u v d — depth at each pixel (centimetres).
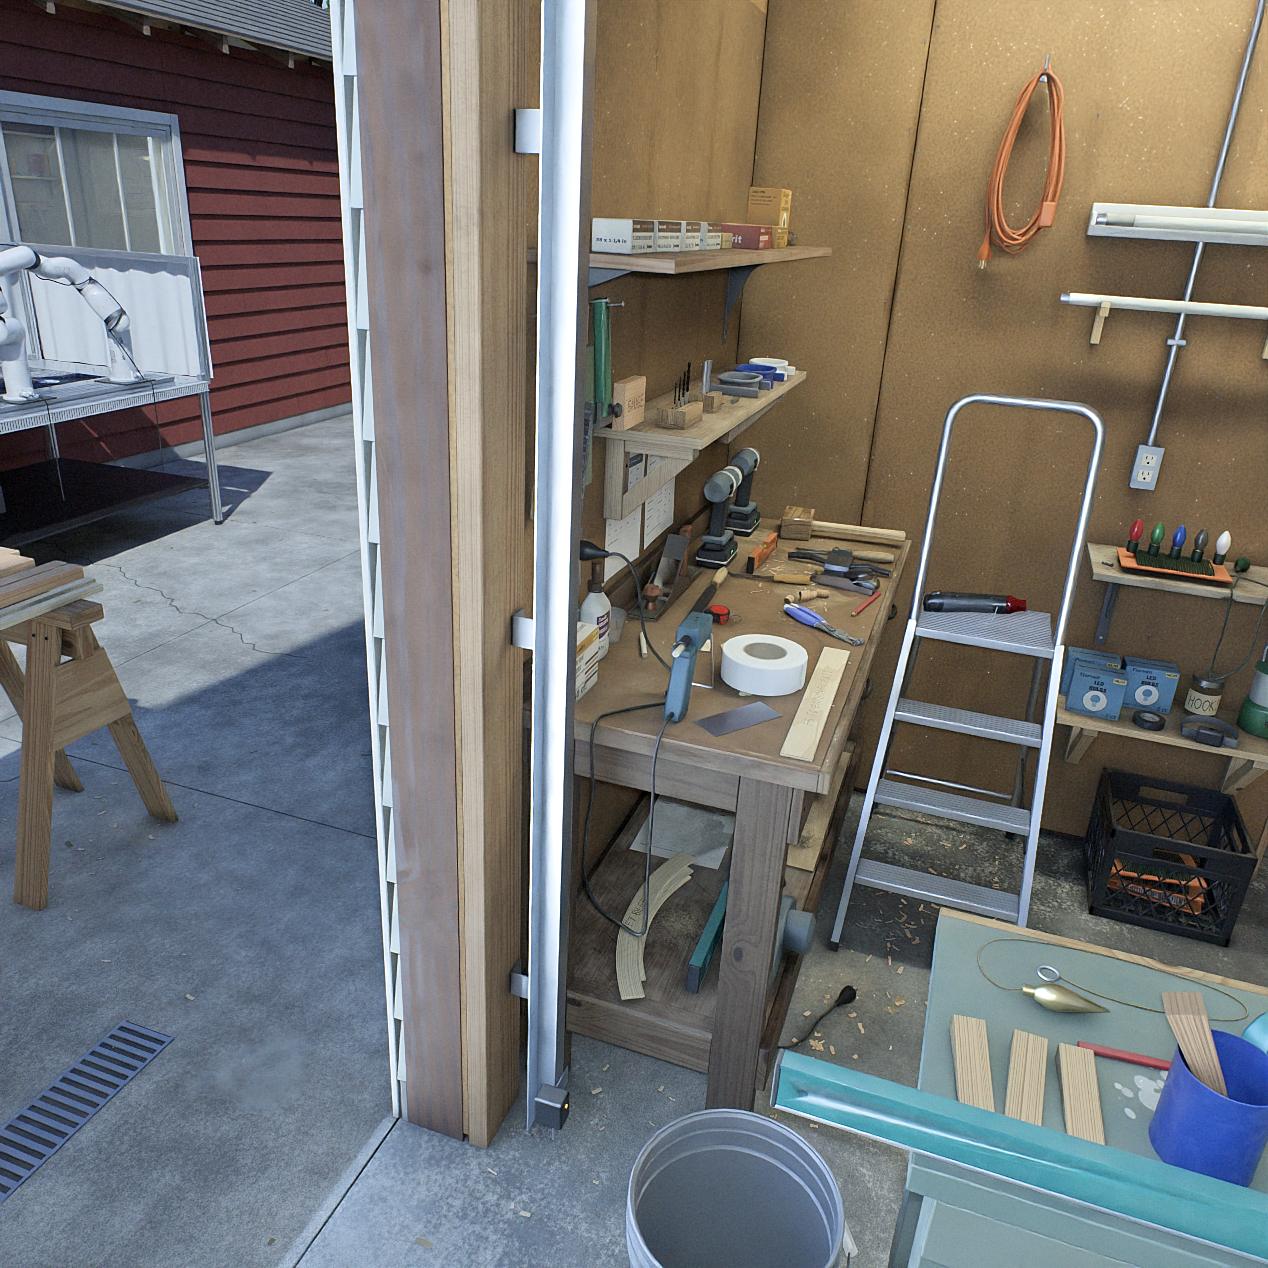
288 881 256.5
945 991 126.3
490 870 164.9
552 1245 170.7
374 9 119.8
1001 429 260.5
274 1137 187.1
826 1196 145.2
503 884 171.5
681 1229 159.9
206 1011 214.7
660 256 143.1
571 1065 206.7
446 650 149.6
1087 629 271.0
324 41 721.3
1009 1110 109.1
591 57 121.0
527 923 190.6
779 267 264.6
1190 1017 99.5
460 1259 167.5
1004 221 236.9
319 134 713.4
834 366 268.8
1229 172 225.6
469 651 148.2
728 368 262.2
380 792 164.1
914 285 255.3
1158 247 235.1
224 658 375.5
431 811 161.8
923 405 264.8
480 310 129.0
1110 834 253.2
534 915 171.2
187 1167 180.4
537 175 145.5
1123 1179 96.8
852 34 240.4
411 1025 181.7
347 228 130.9
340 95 124.9
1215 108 222.4
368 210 129.1
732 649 183.6
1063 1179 99.1
